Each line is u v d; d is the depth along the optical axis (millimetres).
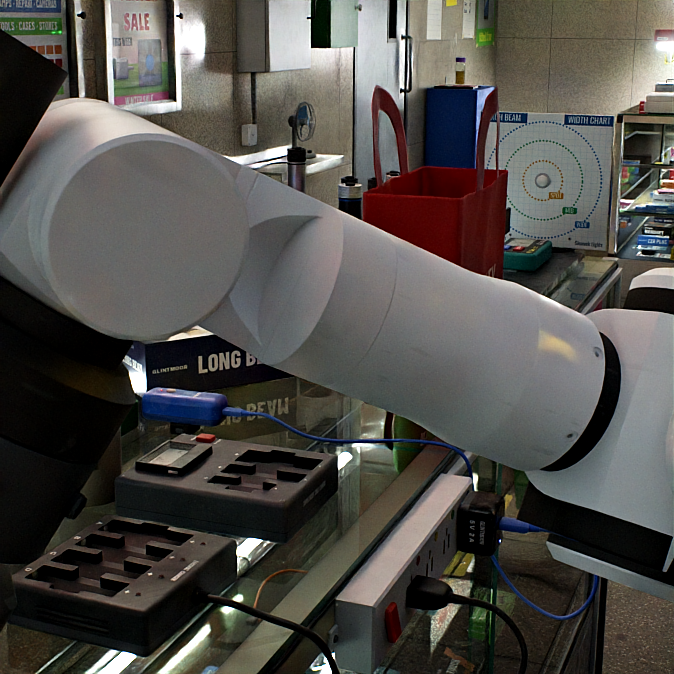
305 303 443
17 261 381
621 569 467
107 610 752
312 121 5309
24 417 385
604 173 1943
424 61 7282
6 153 391
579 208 1971
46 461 395
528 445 481
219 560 824
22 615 782
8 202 395
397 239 459
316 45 5493
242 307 473
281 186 467
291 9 5032
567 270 1859
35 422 387
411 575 917
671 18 8377
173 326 376
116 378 412
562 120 1948
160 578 787
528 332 467
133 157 357
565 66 8721
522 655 888
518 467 501
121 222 361
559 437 480
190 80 4588
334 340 434
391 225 1194
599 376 481
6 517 394
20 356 382
